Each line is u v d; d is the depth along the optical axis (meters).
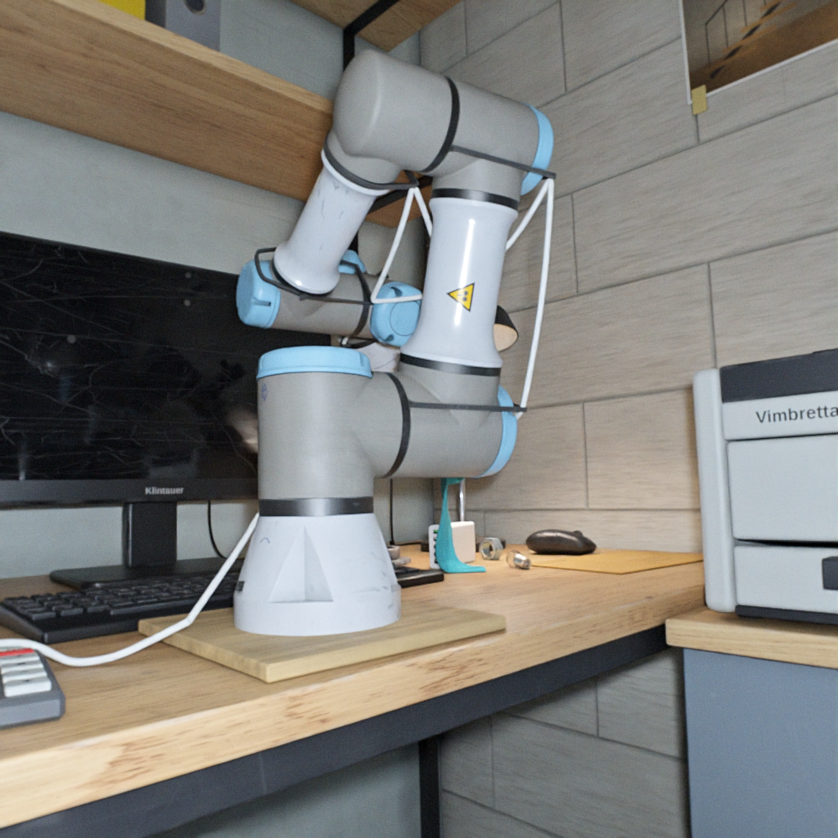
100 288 0.889
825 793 0.563
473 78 1.515
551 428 1.323
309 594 0.492
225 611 0.579
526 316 1.379
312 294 0.634
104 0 0.834
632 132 1.223
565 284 1.314
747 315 1.064
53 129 1.062
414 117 0.500
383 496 1.454
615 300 1.234
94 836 0.315
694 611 0.683
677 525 1.131
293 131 1.104
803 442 0.585
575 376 1.289
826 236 0.986
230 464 0.983
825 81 0.993
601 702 1.217
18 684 0.336
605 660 0.611
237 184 1.280
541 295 0.586
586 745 1.234
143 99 0.997
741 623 0.617
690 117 1.144
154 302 0.933
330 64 1.459
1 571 0.963
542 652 0.533
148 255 1.151
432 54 1.615
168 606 0.602
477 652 0.484
